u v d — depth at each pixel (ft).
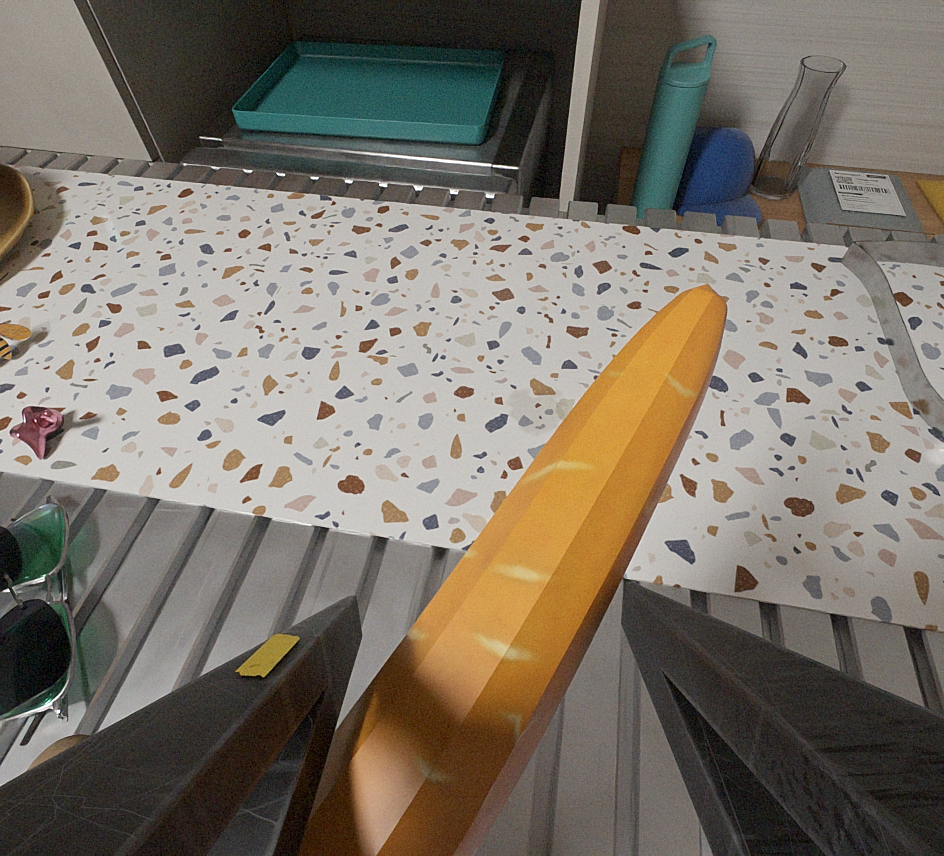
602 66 3.343
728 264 1.525
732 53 3.162
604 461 0.313
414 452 1.161
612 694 0.886
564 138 3.719
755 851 0.229
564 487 0.314
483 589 0.303
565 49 3.312
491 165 2.411
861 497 1.088
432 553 1.038
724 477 1.118
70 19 2.152
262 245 1.596
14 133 2.619
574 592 0.300
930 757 0.170
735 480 1.113
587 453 0.318
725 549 1.025
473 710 0.278
